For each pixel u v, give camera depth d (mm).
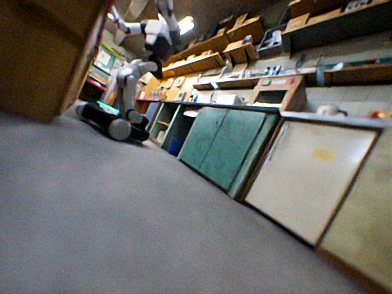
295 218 906
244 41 2087
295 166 988
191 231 444
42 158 446
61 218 278
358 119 810
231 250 447
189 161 1664
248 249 503
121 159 804
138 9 3370
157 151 1777
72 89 987
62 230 256
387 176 690
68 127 925
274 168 1079
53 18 680
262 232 739
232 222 677
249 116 1270
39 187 327
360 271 665
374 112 1111
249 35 2059
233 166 1234
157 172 891
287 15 1884
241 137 1264
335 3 1428
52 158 473
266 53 2016
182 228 437
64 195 340
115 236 297
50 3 636
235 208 938
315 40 1559
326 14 1381
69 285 190
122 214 371
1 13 594
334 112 1084
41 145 523
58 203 309
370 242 669
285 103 1238
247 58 2189
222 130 1446
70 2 670
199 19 3144
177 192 717
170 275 271
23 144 472
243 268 391
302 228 869
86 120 1451
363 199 721
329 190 835
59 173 413
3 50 627
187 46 3537
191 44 3231
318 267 642
